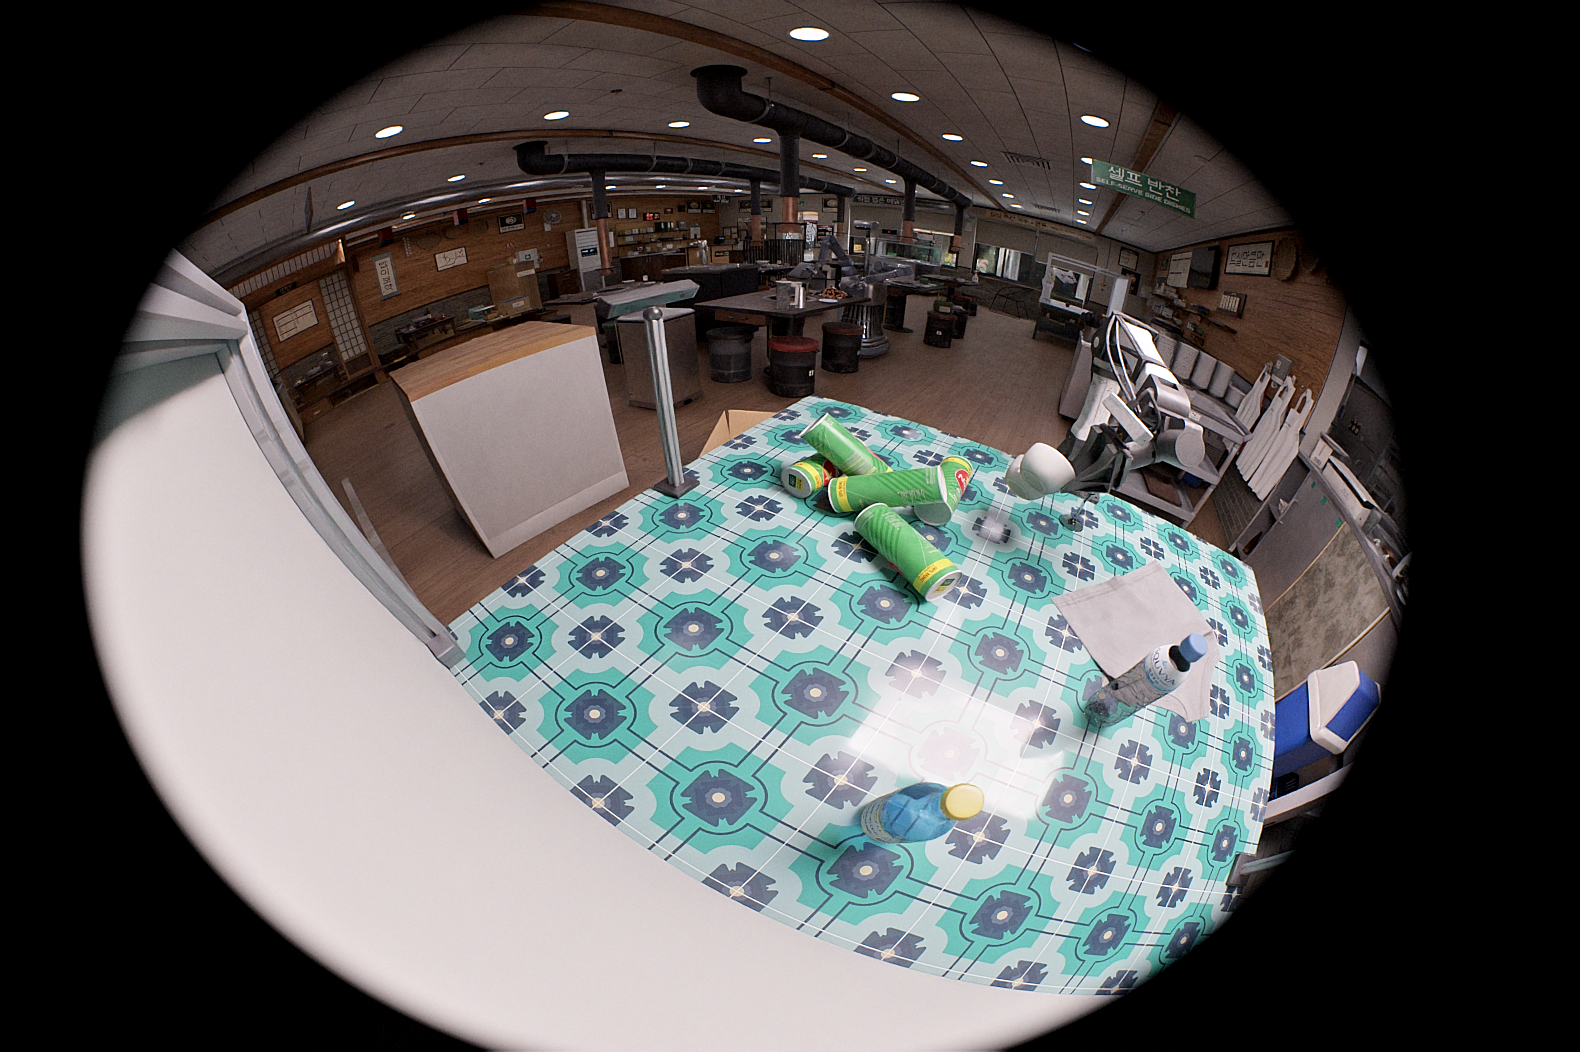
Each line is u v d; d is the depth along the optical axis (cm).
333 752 8.5
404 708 19.8
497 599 60.4
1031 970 15.1
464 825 12.0
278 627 11.2
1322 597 64.7
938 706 46.4
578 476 188.7
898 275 285.3
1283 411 109.8
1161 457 41.4
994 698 46.3
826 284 748.9
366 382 458.5
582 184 376.9
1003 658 50.8
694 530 72.0
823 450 72.9
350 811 6.4
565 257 704.5
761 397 296.1
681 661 52.9
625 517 75.0
